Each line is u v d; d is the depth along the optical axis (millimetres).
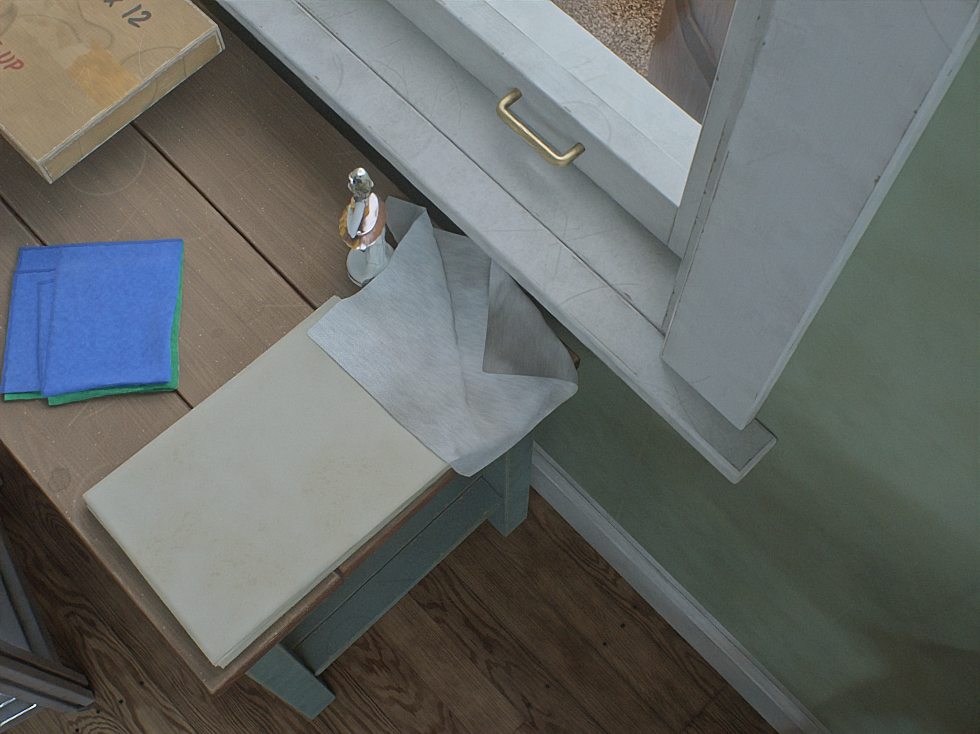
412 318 1180
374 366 1139
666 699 1641
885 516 947
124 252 1204
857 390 844
